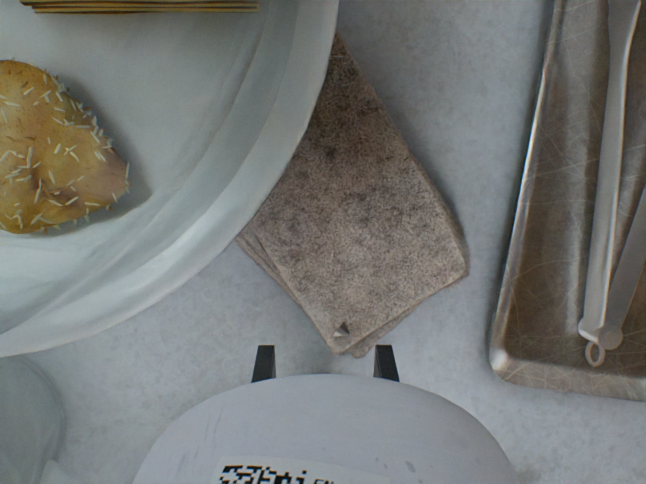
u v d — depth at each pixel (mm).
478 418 284
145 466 80
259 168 174
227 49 172
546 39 253
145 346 272
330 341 232
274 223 227
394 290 231
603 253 256
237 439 73
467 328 279
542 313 277
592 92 266
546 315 277
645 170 272
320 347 276
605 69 266
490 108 268
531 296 276
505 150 270
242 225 175
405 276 231
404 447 71
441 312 277
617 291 271
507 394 283
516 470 288
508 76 267
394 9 261
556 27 254
